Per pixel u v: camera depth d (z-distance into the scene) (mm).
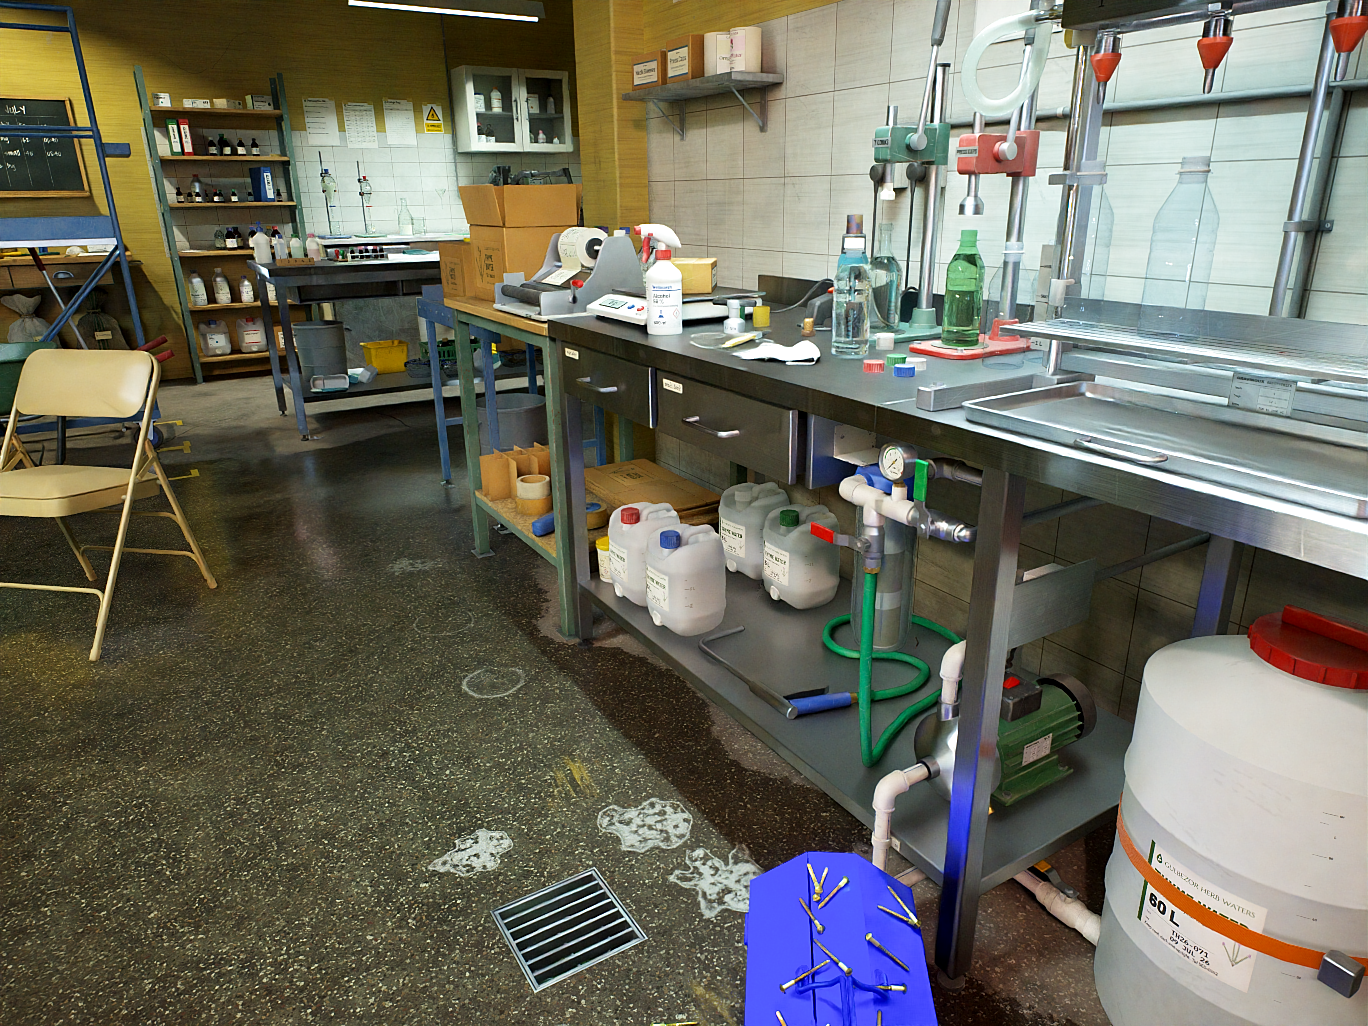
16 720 2146
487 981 1415
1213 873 1111
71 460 4291
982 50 1896
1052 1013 1348
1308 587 1545
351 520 3444
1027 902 1558
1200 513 889
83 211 5706
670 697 2205
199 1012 1369
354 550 3151
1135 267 1700
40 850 1715
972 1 1894
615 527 2215
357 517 3476
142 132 5754
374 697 2223
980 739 1228
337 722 2119
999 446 1084
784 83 2442
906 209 2156
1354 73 1355
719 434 1554
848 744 1662
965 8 1912
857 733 1696
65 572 2998
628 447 3281
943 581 2283
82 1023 1354
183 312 5883
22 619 2664
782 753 1671
